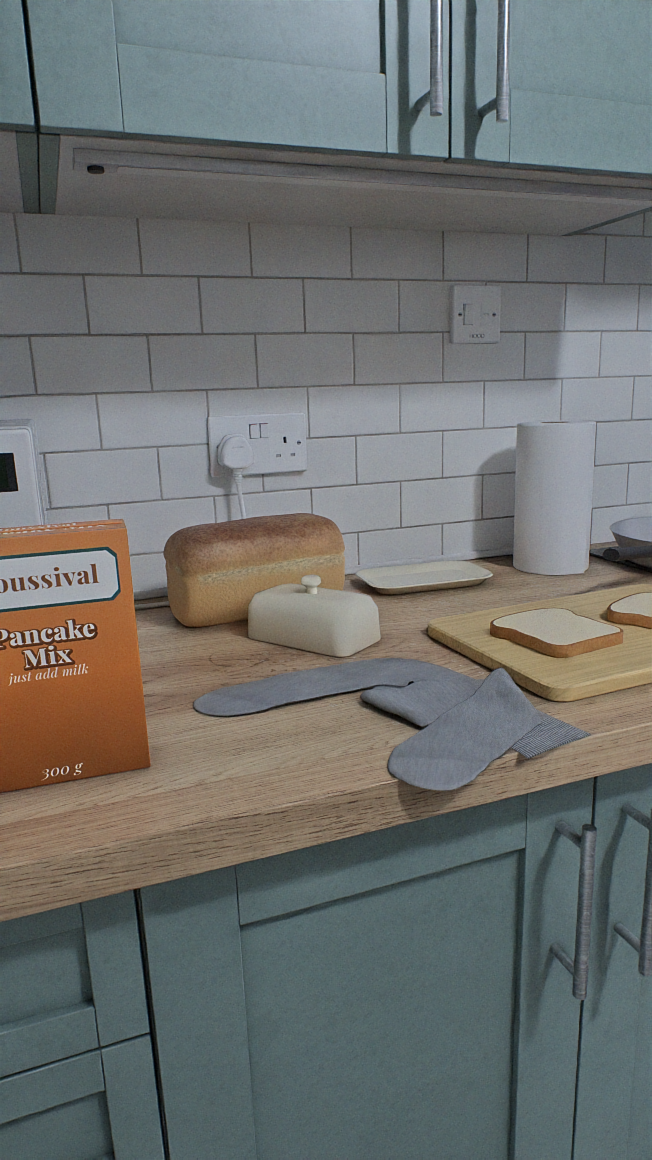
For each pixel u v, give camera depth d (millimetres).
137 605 1026
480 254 1151
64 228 949
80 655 550
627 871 705
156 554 1079
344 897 608
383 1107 674
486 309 1164
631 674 702
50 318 966
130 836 495
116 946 538
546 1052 722
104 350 996
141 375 1019
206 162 738
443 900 645
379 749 603
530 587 1071
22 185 811
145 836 495
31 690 545
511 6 758
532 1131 740
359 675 751
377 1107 672
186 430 1056
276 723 658
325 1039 634
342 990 629
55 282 959
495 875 660
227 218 996
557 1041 724
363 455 1157
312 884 585
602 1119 774
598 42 808
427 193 904
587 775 620
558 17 786
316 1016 625
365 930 623
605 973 726
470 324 1158
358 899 614
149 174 744
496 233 1153
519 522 1155
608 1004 738
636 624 834
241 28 685
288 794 540
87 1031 545
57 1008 542
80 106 648
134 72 656
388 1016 652
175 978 561
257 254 1037
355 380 1126
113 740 572
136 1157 584
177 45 670
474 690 698
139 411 1029
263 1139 634
